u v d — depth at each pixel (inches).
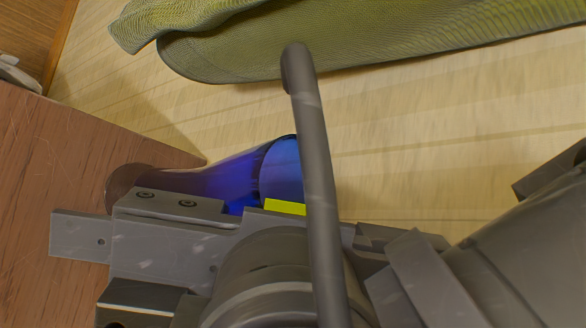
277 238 6.71
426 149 11.75
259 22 10.77
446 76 12.00
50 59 43.42
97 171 15.76
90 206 15.52
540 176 4.50
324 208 4.17
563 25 9.70
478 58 11.49
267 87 17.64
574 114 9.49
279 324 4.83
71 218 7.88
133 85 27.69
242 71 13.53
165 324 6.65
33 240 14.29
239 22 11.13
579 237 2.98
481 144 10.73
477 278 3.20
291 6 9.87
